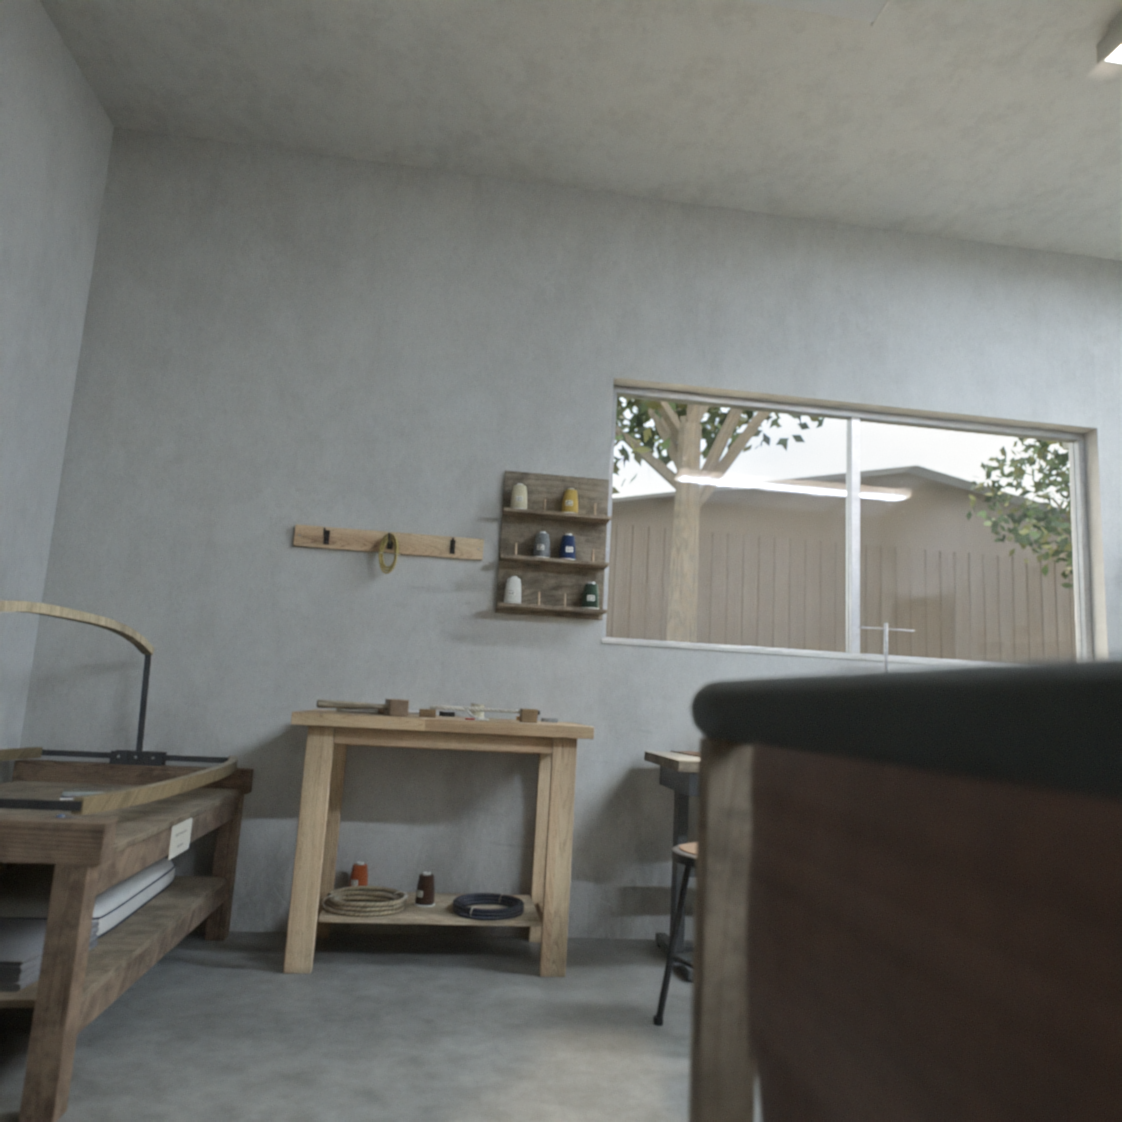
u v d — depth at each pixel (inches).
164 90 136.51
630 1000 109.04
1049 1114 18.05
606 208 156.68
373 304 147.84
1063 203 153.09
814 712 29.41
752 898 35.67
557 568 144.69
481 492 145.55
